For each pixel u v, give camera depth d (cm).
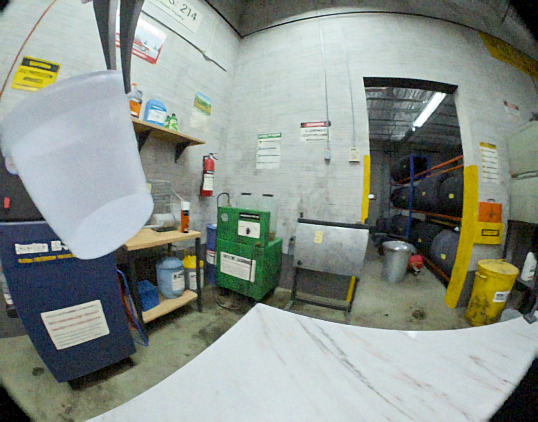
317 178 178.5
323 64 168.6
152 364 69.5
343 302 158.7
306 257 150.3
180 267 127.8
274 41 199.5
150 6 94.0
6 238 20.3
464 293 96.0
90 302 49.6
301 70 183.7
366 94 503.1
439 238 179.2
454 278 112.7
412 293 152.9
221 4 172.0
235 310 145.7
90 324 46.8
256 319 45.0
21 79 29.8
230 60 216.7
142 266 135.9
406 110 513.5
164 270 119.6
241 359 29.7
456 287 104.1
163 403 15.1
